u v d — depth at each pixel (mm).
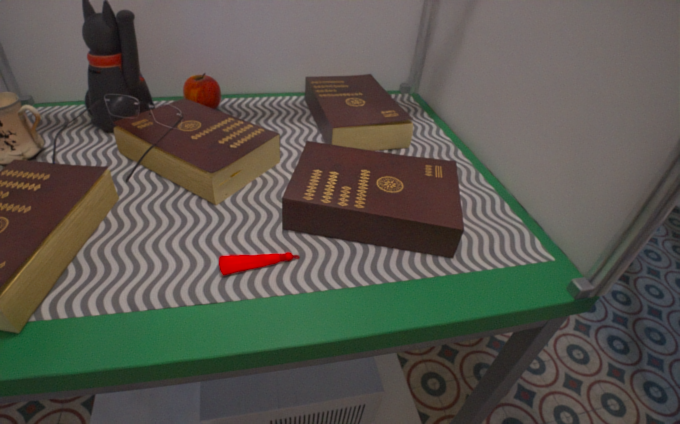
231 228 489
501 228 519
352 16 757
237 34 737
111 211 500
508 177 588
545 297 430
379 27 781
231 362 365
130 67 602
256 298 408
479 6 619
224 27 724
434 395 1248
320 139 679
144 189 540
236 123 603
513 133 568
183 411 949
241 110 751
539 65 504
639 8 360
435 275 447
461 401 1235
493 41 593
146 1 669
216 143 553
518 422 1186
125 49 585
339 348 386
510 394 1259
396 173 518
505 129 586
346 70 826
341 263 453
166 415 938
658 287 1666
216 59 759
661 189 340
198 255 450
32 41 668
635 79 373
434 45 778
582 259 460
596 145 428
